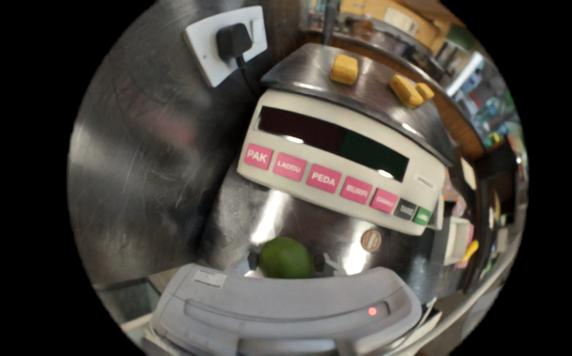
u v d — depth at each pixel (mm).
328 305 61
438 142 111
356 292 69
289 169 149
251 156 153
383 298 57
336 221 182
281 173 151
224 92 132
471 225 160
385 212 141
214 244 168
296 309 58
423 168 126
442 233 145
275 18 102
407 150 127
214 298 54
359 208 149
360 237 175
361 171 142
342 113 137
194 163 135
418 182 130
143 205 69
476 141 162
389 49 1723
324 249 171
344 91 123
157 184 85
